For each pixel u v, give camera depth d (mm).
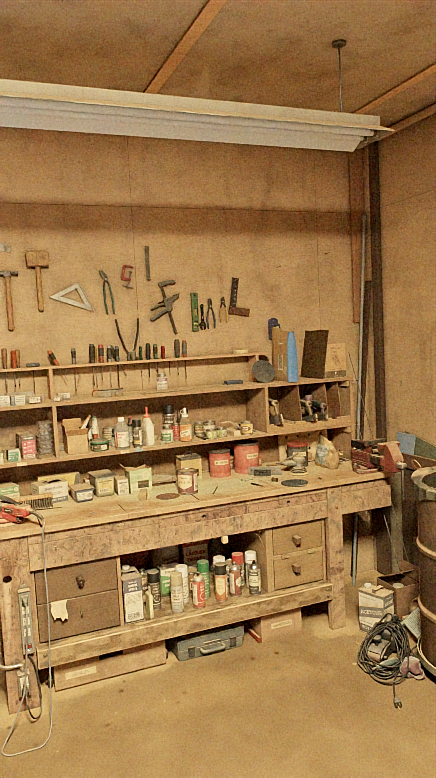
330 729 2624
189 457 3506
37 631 2911
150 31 2463
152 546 3058
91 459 3530
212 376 3789
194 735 2631
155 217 3597
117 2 2239
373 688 2905
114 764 2477
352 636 3404
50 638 2936
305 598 3375
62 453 3302
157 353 3650
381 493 3557
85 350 3492
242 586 3428
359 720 2674
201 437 3526
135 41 2540
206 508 3153
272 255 3893
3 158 3272
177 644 3214
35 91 2148
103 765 2474
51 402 3170
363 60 2834
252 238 3835
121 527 2992
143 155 3550
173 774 2403
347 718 2692
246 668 3135
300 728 2641
